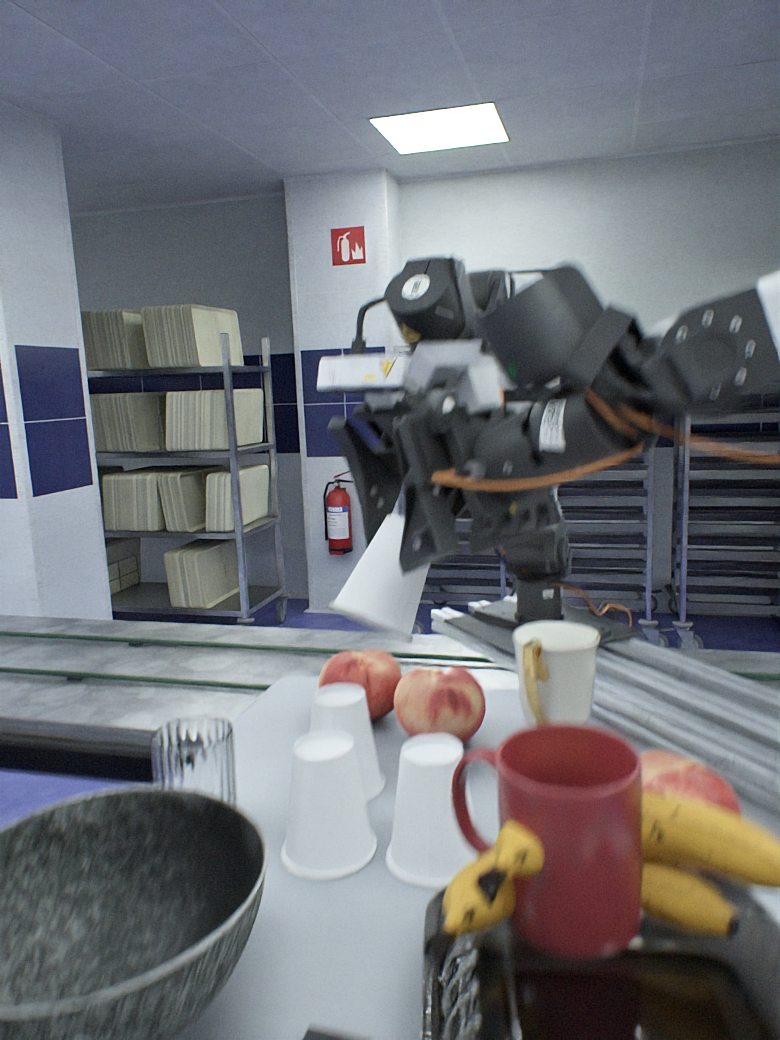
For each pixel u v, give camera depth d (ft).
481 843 1.626
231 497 13.864
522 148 13.730
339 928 1.803
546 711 2.508
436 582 15.180
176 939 1.696
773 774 2.217
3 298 10.653
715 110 12.216
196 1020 1.420
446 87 10.757
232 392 13.467
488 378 1.834
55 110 11.122
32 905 1.690
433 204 15.364
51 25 8.601
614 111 12.032
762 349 1.457
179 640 5.428
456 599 14.039
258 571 17.797
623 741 1.490
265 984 1.646
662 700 2.876
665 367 1.457
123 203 16.618
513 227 15.048
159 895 1.766
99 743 4.226
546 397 1.632
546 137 13.166
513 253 15.130
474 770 2.499
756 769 2.250
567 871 1.353
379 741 2.725
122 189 15.482
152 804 1.815
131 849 1.802
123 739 4.205
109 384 17.955
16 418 10.897
